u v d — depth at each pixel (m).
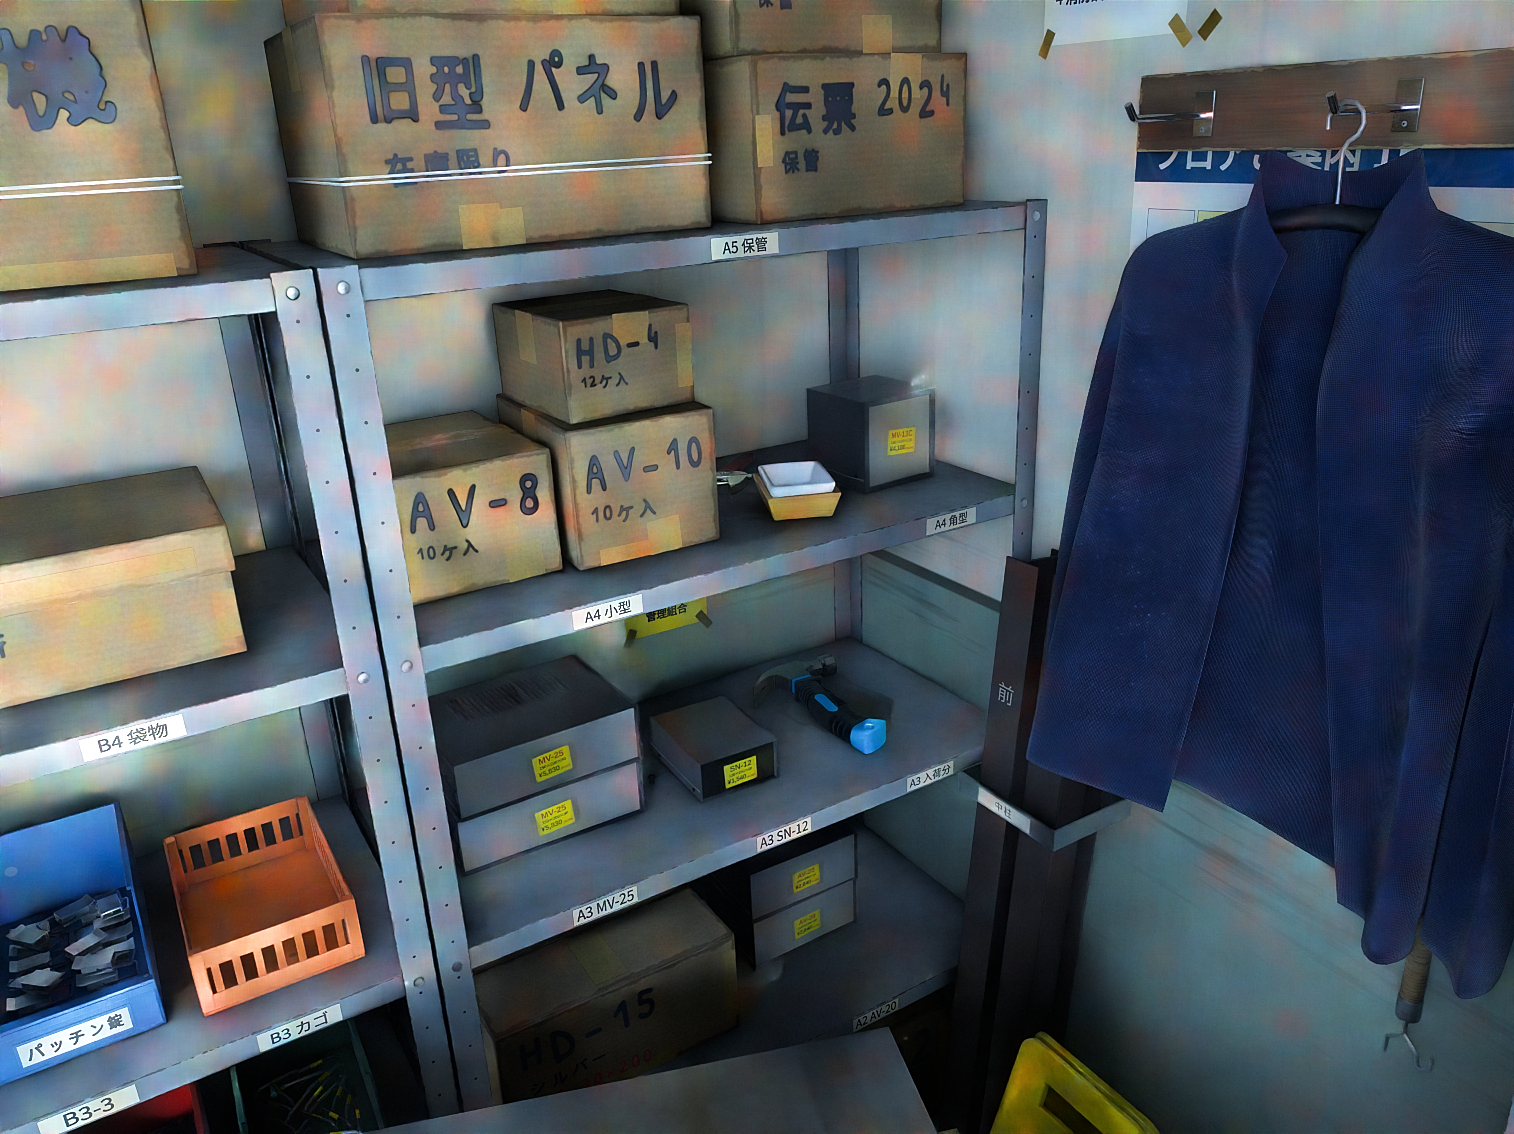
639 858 1.452
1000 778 1.594
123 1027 1.188
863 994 1.740
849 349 1.868
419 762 1.202
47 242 0.985
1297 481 1.149
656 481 1.370
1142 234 1.330
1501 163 0.993
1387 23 1.051
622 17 1.181
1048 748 1.379
